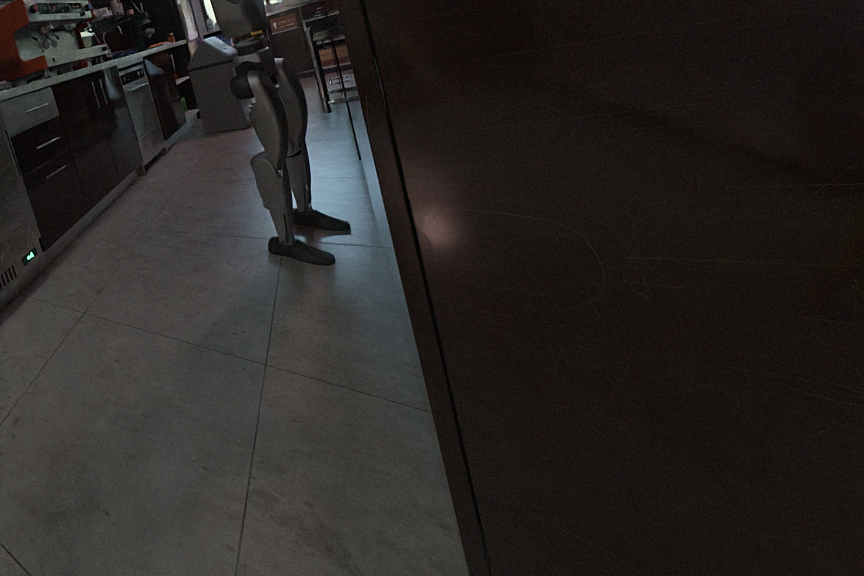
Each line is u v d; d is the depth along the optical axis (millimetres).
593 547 326
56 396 958
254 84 1137
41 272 1615
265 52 1212
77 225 1877
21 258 1463
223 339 979
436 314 355
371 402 726
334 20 531
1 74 2080
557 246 294
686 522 287
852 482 238
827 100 213
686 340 266
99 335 1130
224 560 571
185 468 709
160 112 2841
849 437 235
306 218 1363
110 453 778
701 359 264
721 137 237
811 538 253
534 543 351
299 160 1318
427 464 611
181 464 718
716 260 249
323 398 760
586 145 272
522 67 282
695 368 266
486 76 295
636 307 276
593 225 279
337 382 783
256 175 1228
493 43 288
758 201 234
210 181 2055
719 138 237
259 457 691
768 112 225
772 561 266
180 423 796
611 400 296
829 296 227
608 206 273
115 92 2329
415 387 729
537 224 298
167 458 736
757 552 269
